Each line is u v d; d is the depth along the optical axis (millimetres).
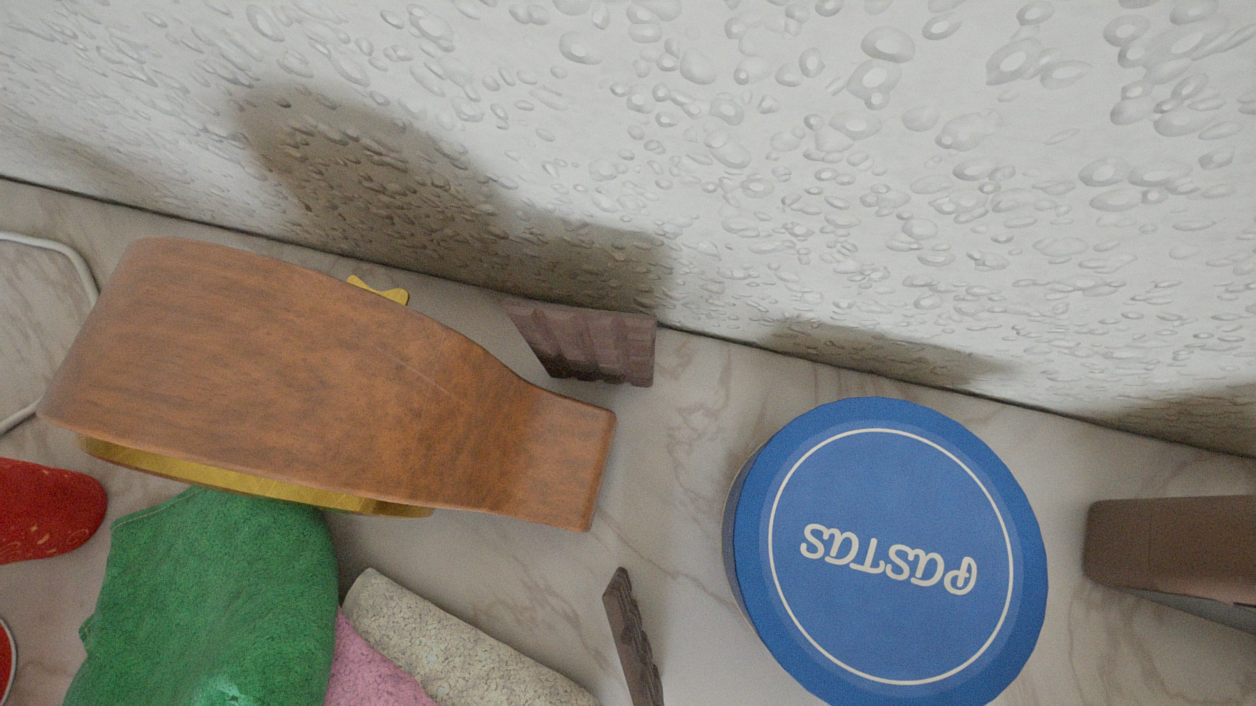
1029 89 139
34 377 355
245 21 184
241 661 231
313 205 319
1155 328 231
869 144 170
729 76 158
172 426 162
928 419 280
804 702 301
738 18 140
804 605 255
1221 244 175
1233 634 310
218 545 295
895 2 126
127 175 344
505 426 264
